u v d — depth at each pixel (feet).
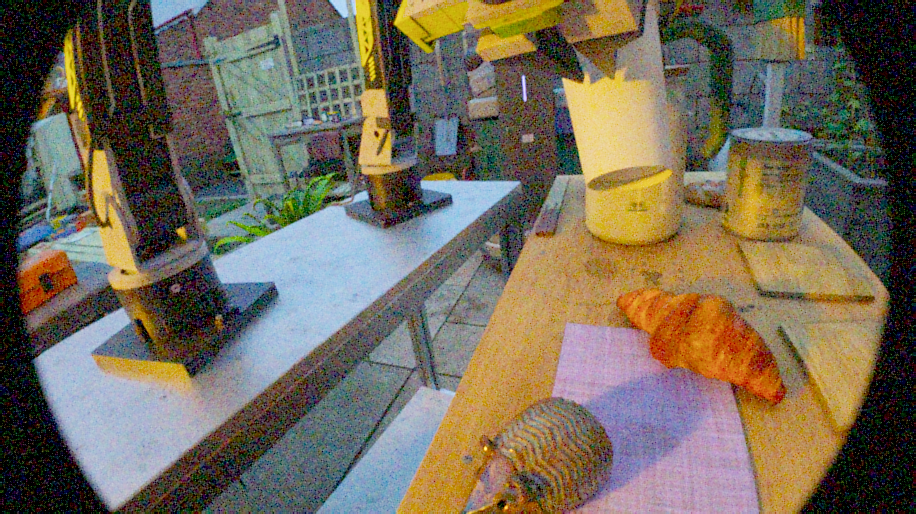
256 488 3.265
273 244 1.917
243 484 2.077
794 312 1.059
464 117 9.878
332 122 9.801
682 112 1.425
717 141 1.484
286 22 10.774
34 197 21.620
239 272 1.639
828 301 1.066
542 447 0.671
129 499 0.632
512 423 0.751
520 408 0.925
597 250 1.640
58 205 22.473
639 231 1.575
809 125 7.230
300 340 1.100
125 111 0.875
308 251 1.756
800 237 1.465
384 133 1.843
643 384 0.922
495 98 5.599
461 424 0.906
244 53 12.023
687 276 1.348
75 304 2.927
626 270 1.453
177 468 0.732
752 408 0.796
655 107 0.814
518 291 1.425
